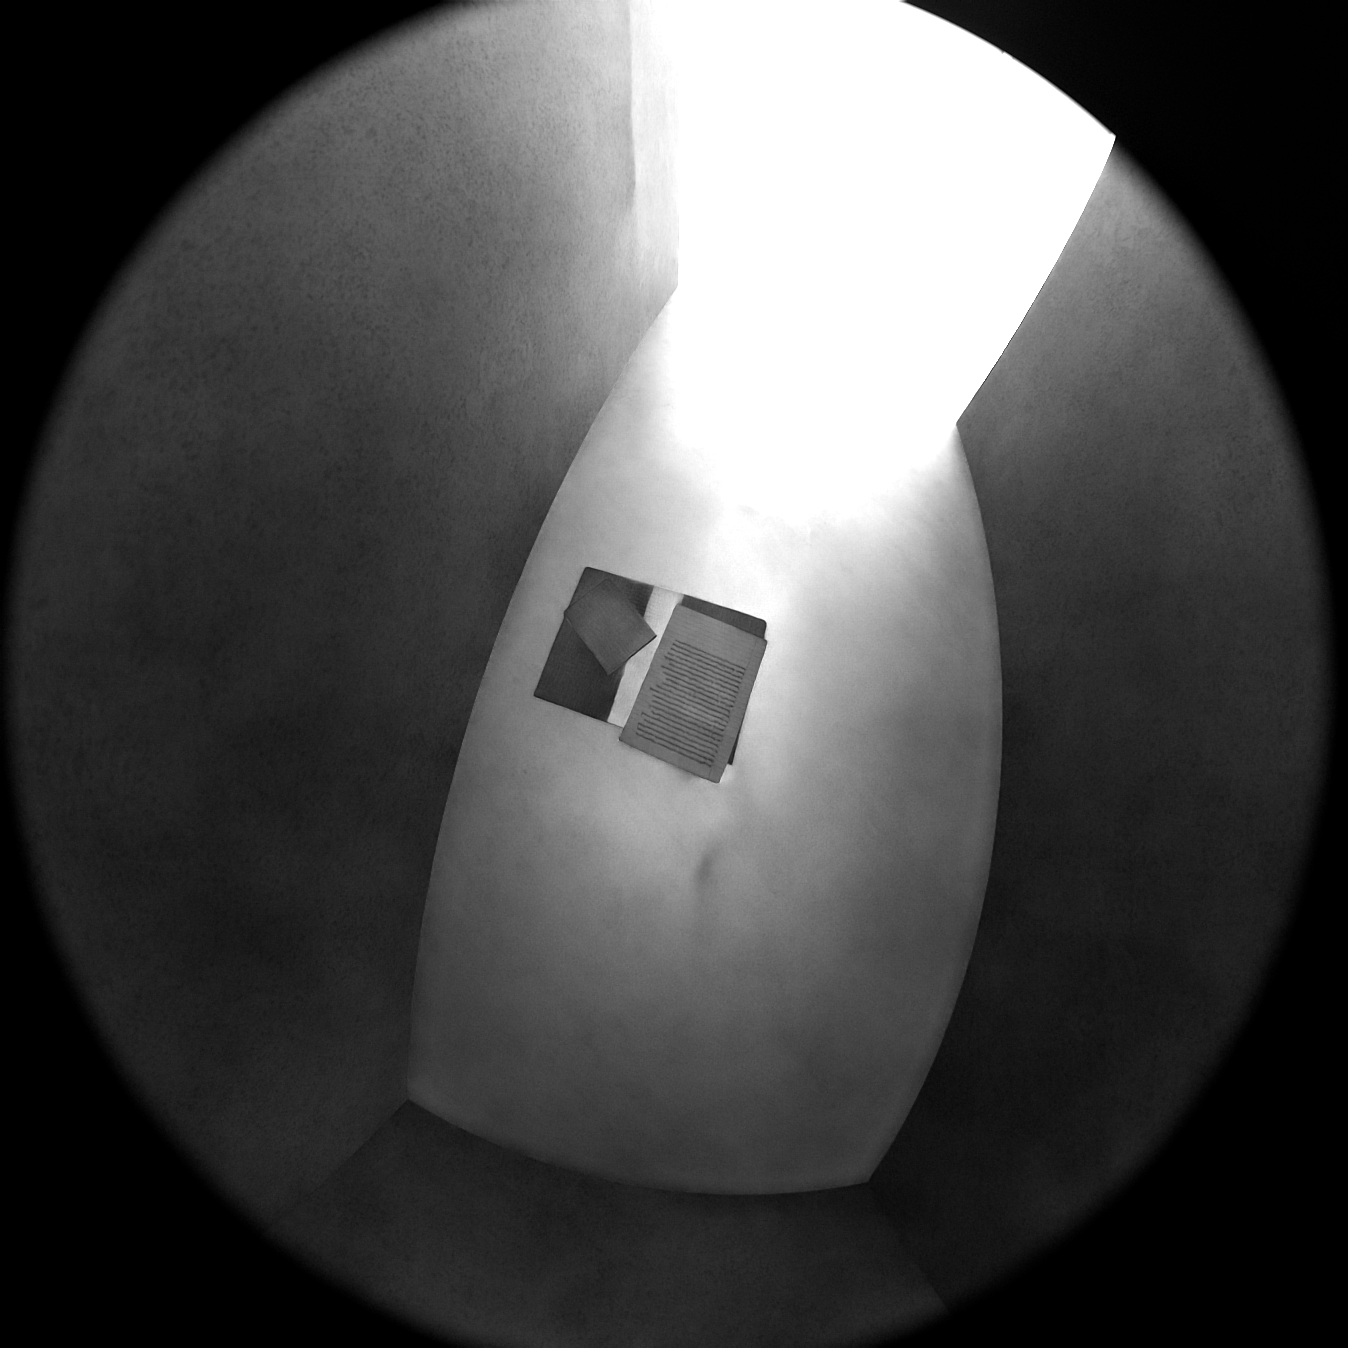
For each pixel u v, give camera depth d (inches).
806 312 33.47
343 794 11.02
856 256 46.41
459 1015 15.37
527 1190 9.32
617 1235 7.29
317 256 3.57
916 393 29.47
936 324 38.09
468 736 19.97
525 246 10.87
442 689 17.08
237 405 3.95
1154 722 8.11
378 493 10.12
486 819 18.75
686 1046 15.36
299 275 3.49
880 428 27.18
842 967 16.49
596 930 17.29
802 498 24.46
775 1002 16.06
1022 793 16.71
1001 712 20.33
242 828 6.31
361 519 9.74
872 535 23.76
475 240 8.27
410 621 13.73
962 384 31.29
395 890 14.48
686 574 22.67
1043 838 13.95
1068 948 9.31
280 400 5.14
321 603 8.96
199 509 3.98
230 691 5.96
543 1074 14.53
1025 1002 10.19
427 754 16.59
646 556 23.00
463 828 18.57
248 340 3.30
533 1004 15.92
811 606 22.17
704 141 41.87
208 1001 3.22
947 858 17.94
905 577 22.91
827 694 20.71
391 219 4.73
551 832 18.67
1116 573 11.09
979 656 21.42
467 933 16.92
